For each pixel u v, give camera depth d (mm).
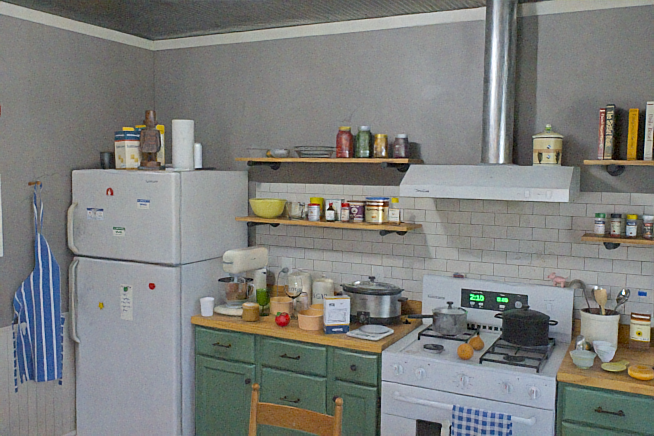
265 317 3447
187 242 3440
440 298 3379
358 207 3509
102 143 3900
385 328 3148
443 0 3135
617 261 3041
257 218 3677
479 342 2931
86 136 3787
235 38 3938
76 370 3745
